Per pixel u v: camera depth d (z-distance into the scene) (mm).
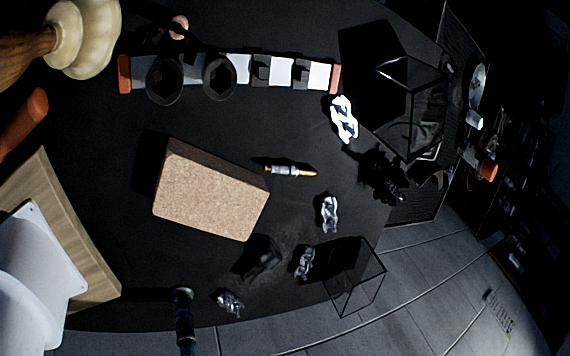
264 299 415
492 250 1098
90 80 174
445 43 536
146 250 283
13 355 92
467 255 1017
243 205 266
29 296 140
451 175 796
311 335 557
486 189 1863
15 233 151
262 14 210
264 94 250
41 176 169
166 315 351
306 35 234
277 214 333
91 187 219
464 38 552
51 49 97
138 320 336
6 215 157
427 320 652
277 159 293
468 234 1206
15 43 52
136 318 332
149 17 174
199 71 208
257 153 279
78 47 121
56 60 113
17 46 54
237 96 240
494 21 1615
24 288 135
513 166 1061
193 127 238
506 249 1174
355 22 243
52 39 93
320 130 295
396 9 627
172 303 343
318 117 286
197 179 232
